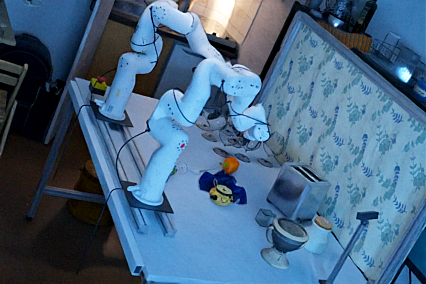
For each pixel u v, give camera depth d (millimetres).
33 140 4440
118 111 3058
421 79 3292
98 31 4524
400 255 2759
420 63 3694
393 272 2798
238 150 3571
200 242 2553
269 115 3892
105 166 2732
